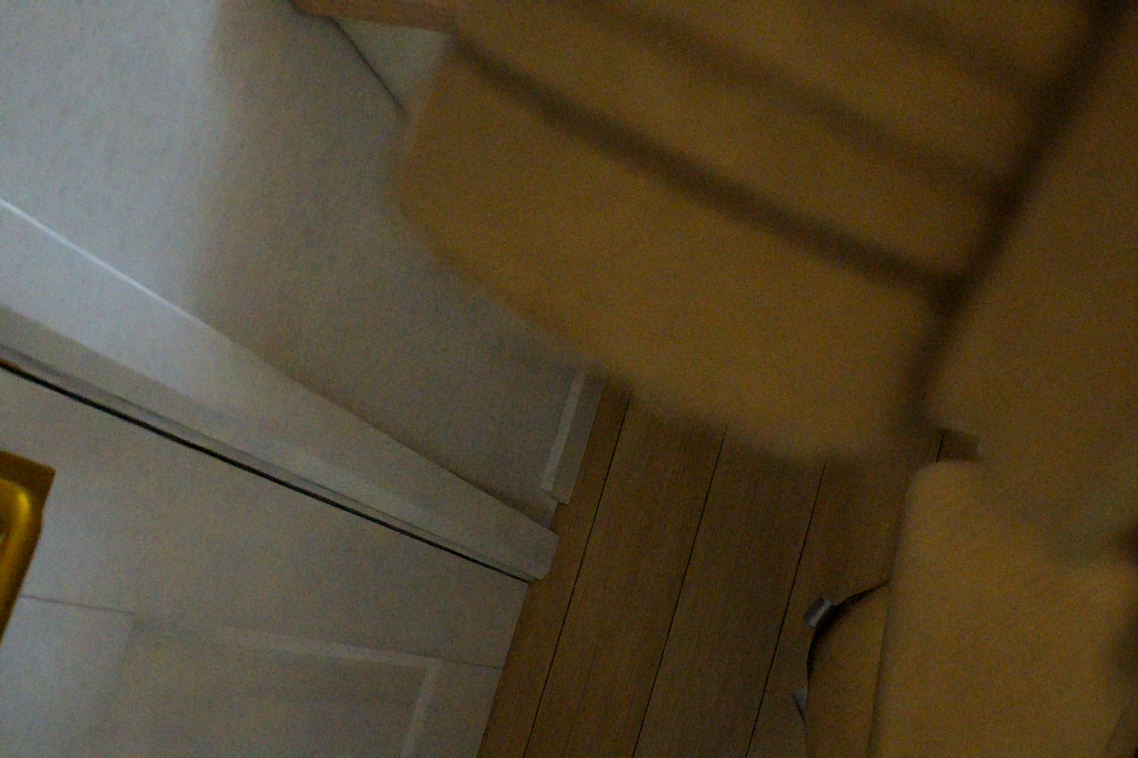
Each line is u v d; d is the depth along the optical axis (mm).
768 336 110
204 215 702
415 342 1019
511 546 1338
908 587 533
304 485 893
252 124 726
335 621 999
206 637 826
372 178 883
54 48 556
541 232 112
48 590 645
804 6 101
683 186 107
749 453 1484
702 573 1460
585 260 110
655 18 105
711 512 1476
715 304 109
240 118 713
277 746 955
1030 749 503
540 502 1454
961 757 509
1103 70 105
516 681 1476
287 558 897
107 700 720
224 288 739
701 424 1507
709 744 1407
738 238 107
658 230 108
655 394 113
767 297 108
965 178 109
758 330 109
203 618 804
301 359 847
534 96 117
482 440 1222
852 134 104
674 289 109
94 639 694
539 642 1482
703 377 111
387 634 1109
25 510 528
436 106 123
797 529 1448
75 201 596
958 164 107
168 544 746
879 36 101
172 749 806
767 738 1395
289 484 893
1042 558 522
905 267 111
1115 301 103
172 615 767
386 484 992
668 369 111
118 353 633
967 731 511
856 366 113
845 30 101
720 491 1480
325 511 938
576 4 109
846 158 104
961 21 101
